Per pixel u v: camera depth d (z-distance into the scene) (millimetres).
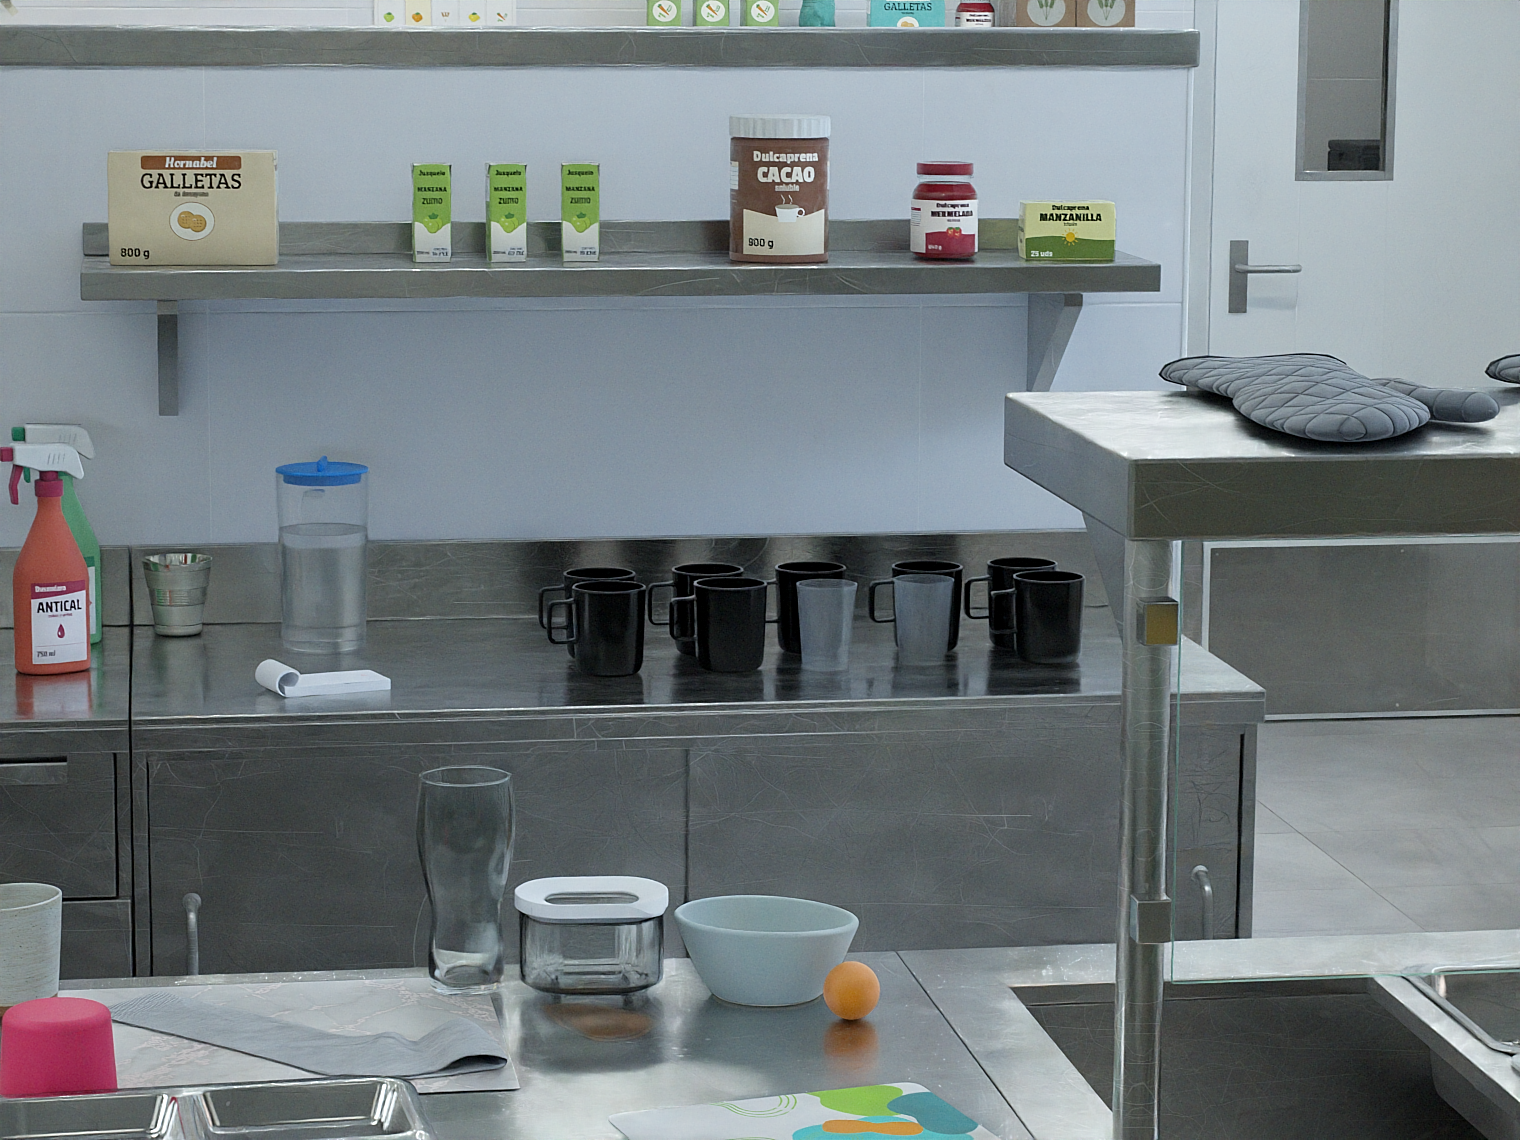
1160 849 2563
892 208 4883
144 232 4576
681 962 3223
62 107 4704
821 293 4639
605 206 4826
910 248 4757
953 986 3155
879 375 4914
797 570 4674
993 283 4669
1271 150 8401
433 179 4630
